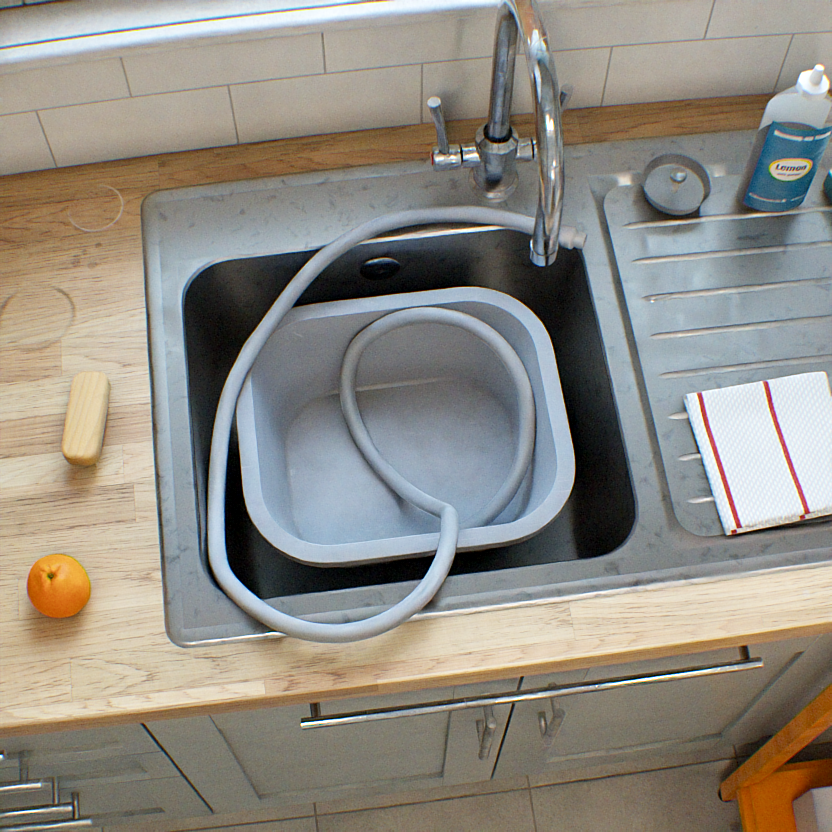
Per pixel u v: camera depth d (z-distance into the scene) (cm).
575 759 187.1
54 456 130.2
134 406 132.2
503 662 121.6
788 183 135.5
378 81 137.8
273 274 141.9
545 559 143.6
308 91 137.8
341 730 156.1
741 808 193.3
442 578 123.1
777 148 130.7
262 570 143.4
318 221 140.1
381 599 123.9
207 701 120.5
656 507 127.1
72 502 128.2
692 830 204.4
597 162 142.9
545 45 105.6
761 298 136.8
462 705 130.8
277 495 140.1
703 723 180.4
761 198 138.5
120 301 136.9
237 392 135.8
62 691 120.9
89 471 129.5
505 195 140.5
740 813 194.1
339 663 121.8
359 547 130.4
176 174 143.1
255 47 130.6
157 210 141.0
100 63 129.5
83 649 122.5
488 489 146.3
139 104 136.0
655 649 122.5
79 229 140.5
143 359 134.2
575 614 123.3
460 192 141.4
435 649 122.2
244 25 126.8
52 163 142.8
